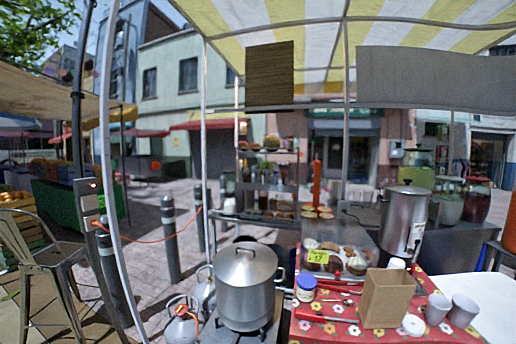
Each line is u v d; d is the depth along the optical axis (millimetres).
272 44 1036
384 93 895
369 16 840
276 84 1056
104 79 519
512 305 403
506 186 3948
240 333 635
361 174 6390
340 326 446
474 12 599
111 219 570
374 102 915
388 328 403
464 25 671
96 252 684
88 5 547
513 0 528
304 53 1377
